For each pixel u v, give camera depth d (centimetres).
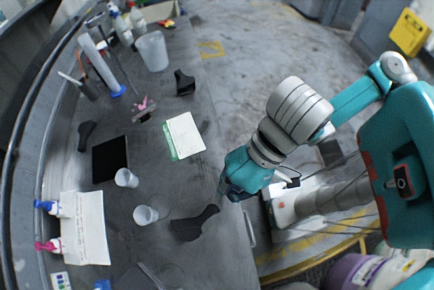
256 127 155.7
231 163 25.3
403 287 11.6
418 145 19.1
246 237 40.5
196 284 35.7
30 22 25.9
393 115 25.7
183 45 73.0
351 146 144.2
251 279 35.7
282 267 107.0
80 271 35.1
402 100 22.0
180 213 43.6
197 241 40.5
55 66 47.5
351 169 134.7
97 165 47.9
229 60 195.5
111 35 73.5
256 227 121.6
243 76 182.9
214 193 45.5
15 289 12.0
